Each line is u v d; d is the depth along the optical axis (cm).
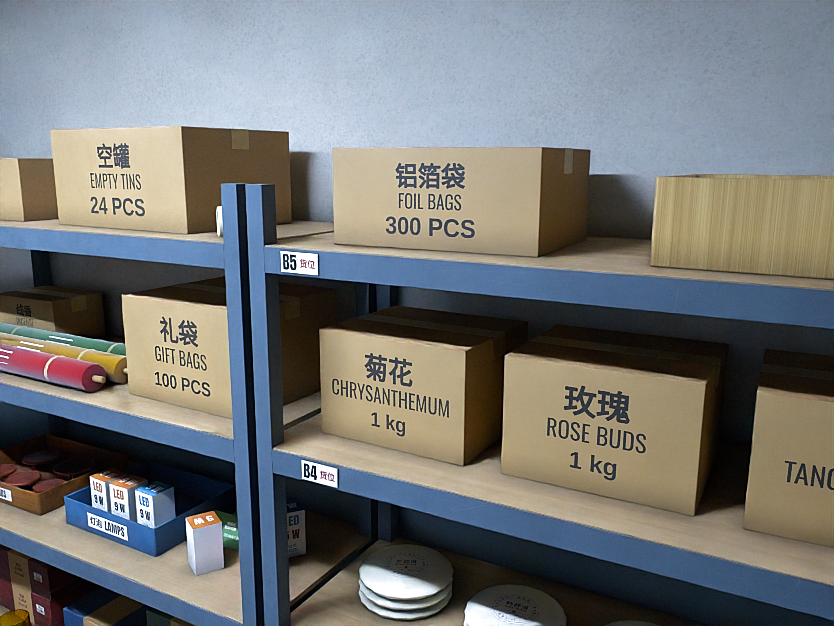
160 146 138.5
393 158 116.2
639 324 138.8
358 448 129.7
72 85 203.0
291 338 151.4
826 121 118.4
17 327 193.6
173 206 139.6
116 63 193.3
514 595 142.8
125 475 182.1
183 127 135.3
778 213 90.5
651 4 127.9
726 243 94.1
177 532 170.0
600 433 109.9
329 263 116.3
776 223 90.9
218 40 175.5
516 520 108.1
